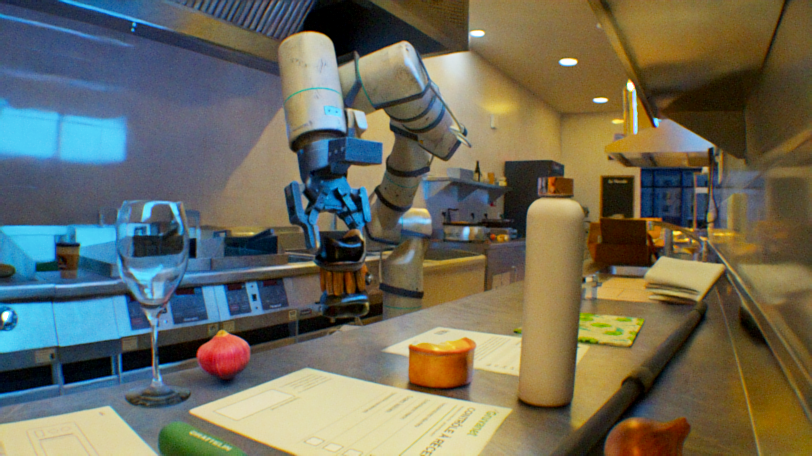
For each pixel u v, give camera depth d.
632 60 0.605
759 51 0.518
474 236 4.160
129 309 1.395
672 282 1.187
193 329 1.571
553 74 6.005
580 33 4.535
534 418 0.500
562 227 0.525
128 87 2.109
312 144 0.715
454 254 3.835
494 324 0.982
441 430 0.469
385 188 1.354
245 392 0.548
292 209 0.689
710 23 0.464
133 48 2.112
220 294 1.708
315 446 0.423
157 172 2.273
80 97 1.907
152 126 2.236
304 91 0.727
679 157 2.321
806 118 0.350
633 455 0.309
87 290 1.250
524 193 5.855
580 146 8.134
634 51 0.585
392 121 1.215
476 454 0.417
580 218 0.532
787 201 0.444
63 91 1.835
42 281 1.180
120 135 2.092
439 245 4.216
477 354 0.755
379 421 0.489
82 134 1.929
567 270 0.525
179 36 2.172
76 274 1.306
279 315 1.912
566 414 0.507
